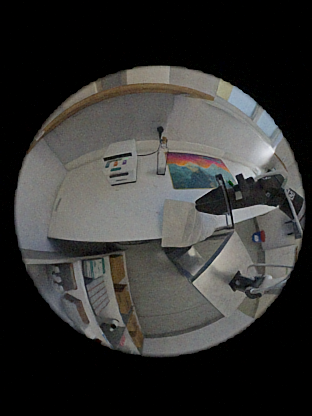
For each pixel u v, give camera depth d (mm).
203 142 442
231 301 188
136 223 312
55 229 260
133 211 328
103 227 297
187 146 470
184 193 371
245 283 163
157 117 290
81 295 201
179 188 376
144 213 328
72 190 352
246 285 152
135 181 368
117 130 320
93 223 299
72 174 402
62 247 342
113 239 284
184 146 471
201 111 239
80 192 349
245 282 166
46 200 247
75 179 383
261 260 895
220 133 349
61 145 226
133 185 372
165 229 289
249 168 582
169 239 316
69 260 221
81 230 282
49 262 114
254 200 116
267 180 84
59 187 357
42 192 210
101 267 508
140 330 487
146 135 391
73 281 212
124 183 364
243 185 97
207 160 487
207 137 400
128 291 776
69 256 260
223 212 166
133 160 317
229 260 274
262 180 94
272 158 344
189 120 304
